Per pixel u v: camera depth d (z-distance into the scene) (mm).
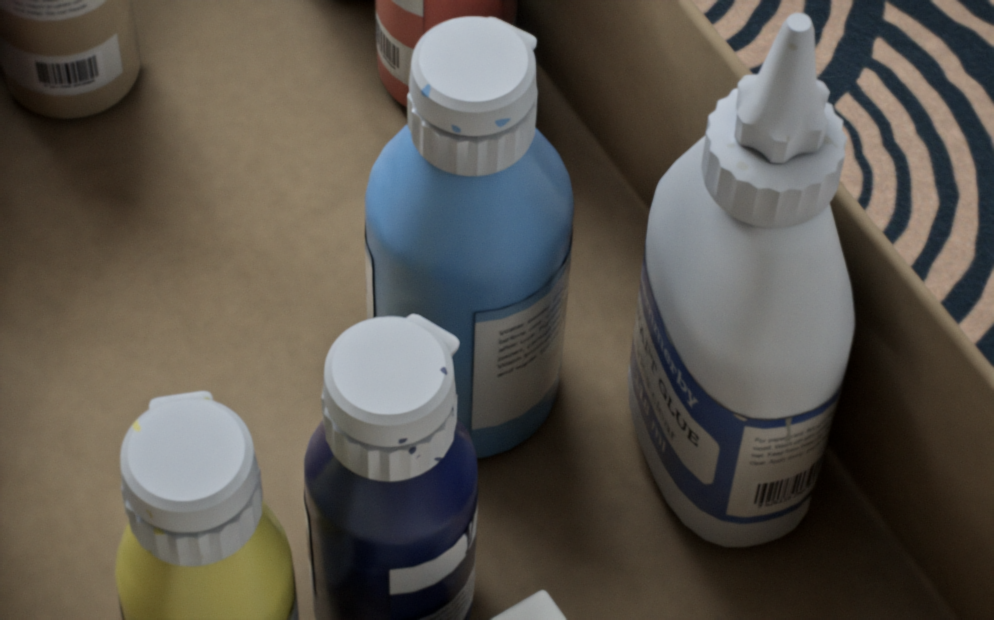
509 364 519
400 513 465
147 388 560
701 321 483
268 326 572
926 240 594
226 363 565
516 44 469
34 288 576
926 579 537
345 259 584
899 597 535
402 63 594
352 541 471
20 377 561
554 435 556
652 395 527
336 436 454
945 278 587
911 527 534
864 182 603
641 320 524
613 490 548
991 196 602
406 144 488
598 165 603
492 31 471
